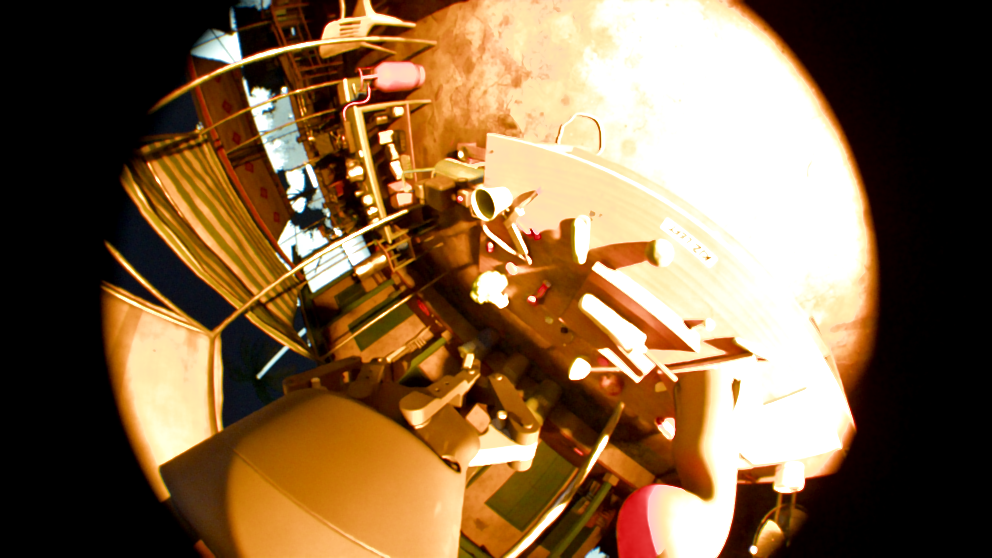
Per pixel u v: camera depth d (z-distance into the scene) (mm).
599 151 792
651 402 507
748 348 199
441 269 3330
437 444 57
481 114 1103
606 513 2378
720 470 139
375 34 907
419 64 1026
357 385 72
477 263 2370
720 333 257
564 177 368
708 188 506
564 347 723
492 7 442
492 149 444
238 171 2261
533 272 622
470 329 3740
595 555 4274
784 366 132
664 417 484
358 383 74
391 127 1504
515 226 539
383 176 2953
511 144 400
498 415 78
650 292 363
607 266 403
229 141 1624
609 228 364
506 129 1075
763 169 256
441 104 1238
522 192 471
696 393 287
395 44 940
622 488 2309
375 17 496
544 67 639
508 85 835
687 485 186
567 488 483
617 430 2142
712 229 447
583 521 1726
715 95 245
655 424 534
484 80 889
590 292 480
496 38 615
